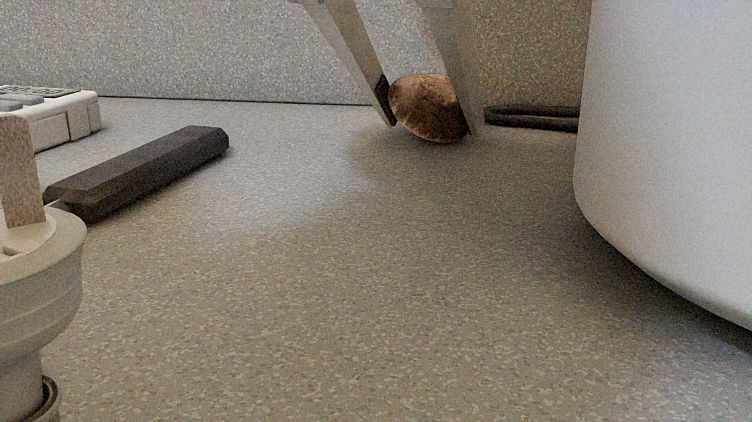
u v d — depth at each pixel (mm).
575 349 188
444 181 320
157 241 255
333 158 354
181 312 206
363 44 359
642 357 184
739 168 167
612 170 211
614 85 207
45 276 113
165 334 194
